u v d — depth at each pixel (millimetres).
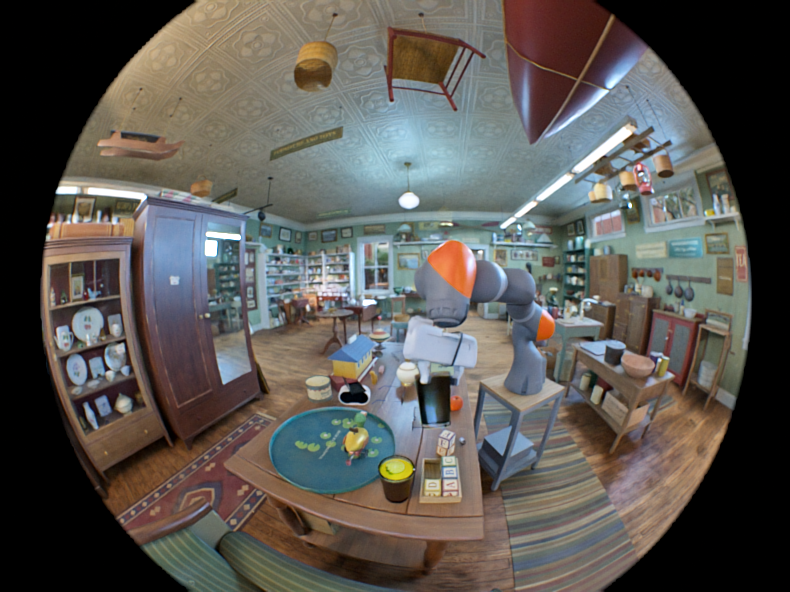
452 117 1870
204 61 466
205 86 738
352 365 1080
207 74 620
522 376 1004
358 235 6733
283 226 5984
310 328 5396
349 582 192
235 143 1821
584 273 3907
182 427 962
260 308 5181
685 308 1072
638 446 698
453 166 3157
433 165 3171
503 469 906
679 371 967
